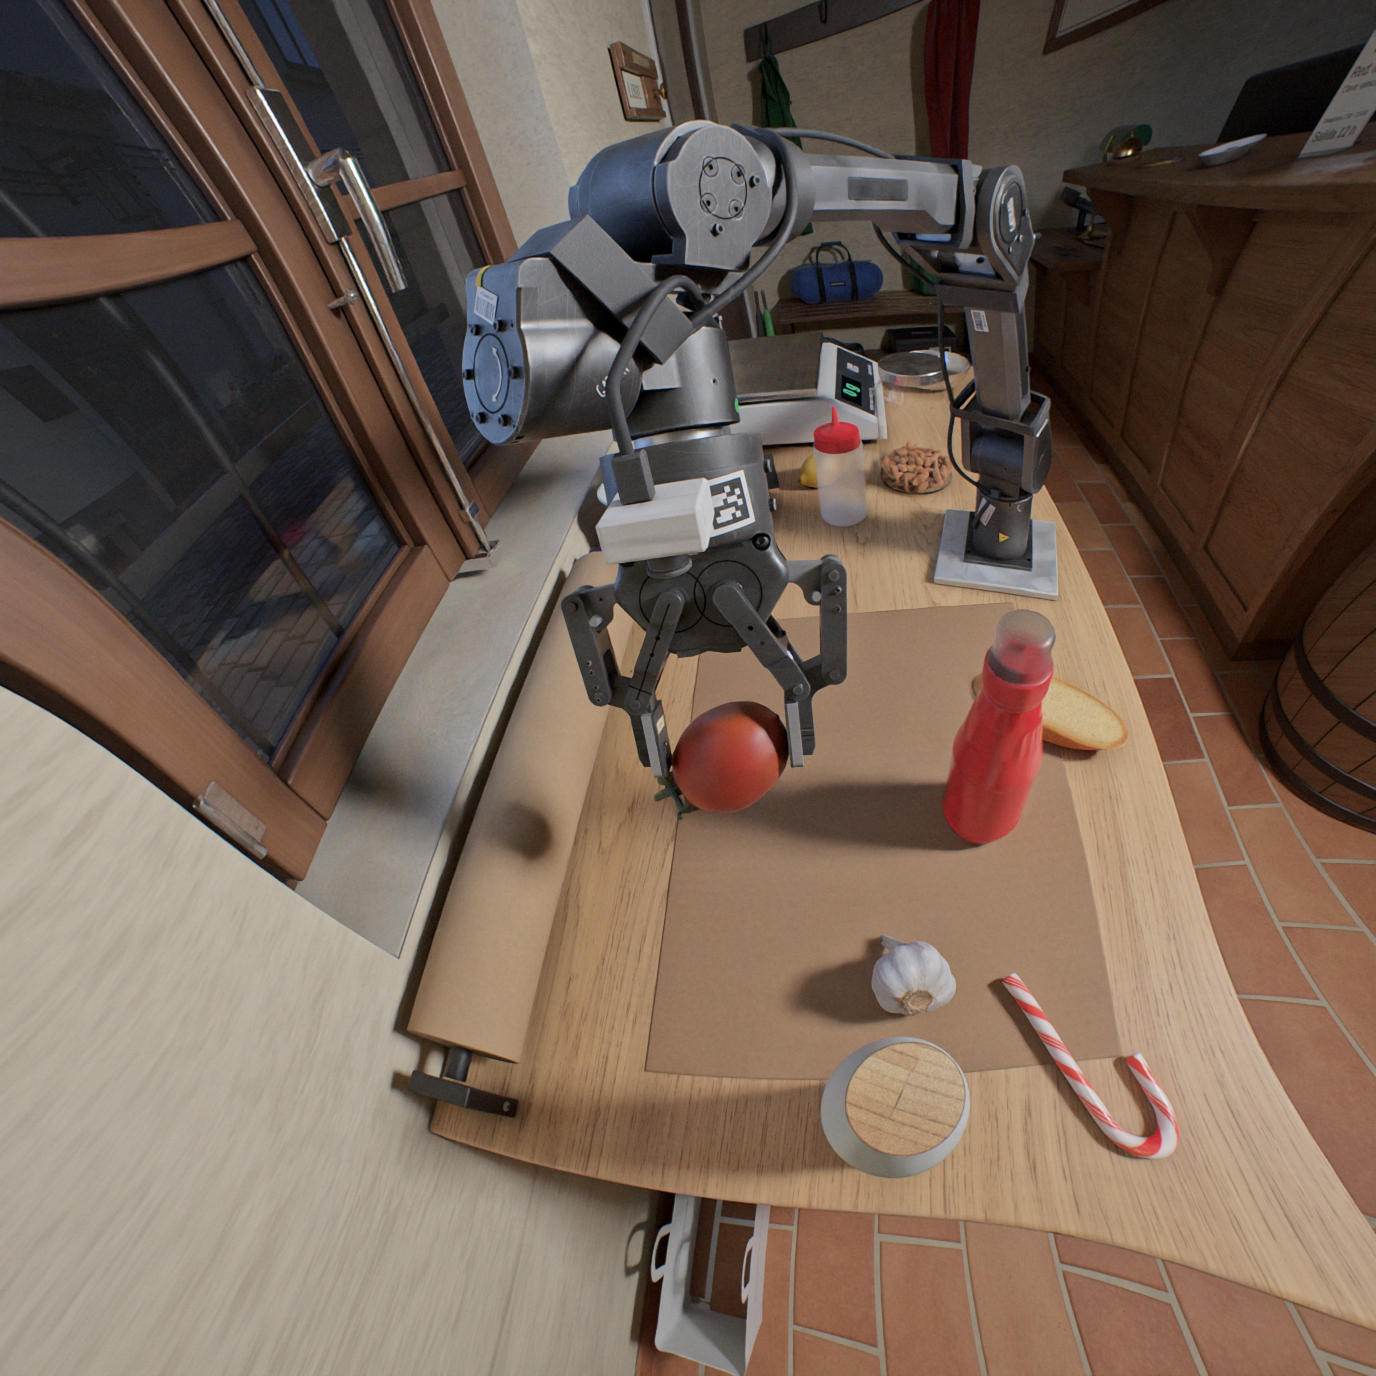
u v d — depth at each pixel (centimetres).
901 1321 75.2
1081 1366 69.8
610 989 45.1
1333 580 115.1
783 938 45.1
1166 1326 70.5
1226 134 140.5
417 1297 35.6
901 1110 18.2
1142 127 171.2
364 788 52.7
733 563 28.6
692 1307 81.1
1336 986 89.4
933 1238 80.9
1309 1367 67.3
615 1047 41.8
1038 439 51.4
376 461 53.9
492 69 60.8
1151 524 184.1
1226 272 122.6
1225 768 122.4
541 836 46.4
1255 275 116.1
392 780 52.6
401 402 54.0
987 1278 76.2
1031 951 39.2
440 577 63.3
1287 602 121.9
